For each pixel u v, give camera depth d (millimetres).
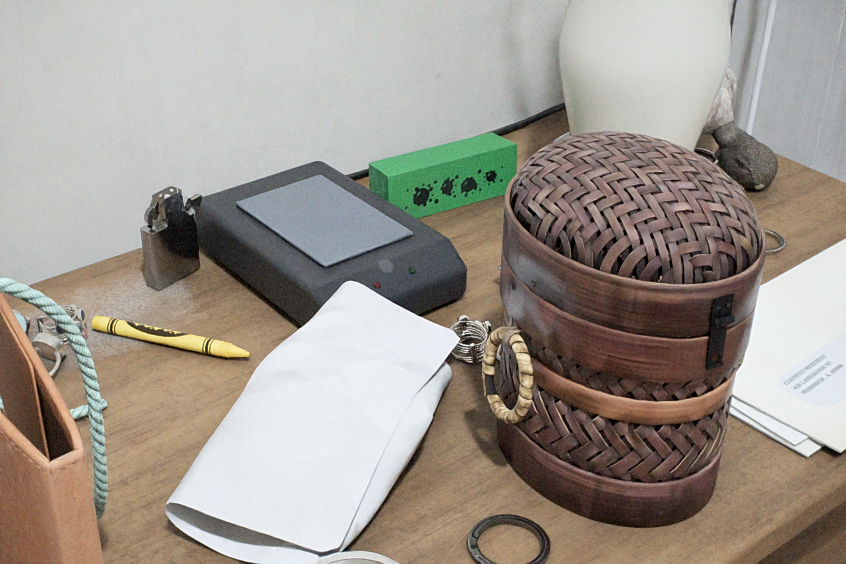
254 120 772
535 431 530
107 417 582
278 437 518
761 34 998
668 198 467
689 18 663
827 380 610
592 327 477
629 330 470
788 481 552
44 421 371
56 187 702
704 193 472
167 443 567
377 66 819
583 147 500
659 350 472
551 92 944
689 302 461
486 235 743
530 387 508
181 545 510
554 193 483
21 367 371
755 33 1002
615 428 499
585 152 496
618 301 465
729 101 783
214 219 688
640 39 665
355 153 839
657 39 664
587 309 475
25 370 366
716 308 463
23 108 668
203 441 568
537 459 534
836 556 662
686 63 671
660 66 669
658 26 661
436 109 871
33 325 649
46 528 334
